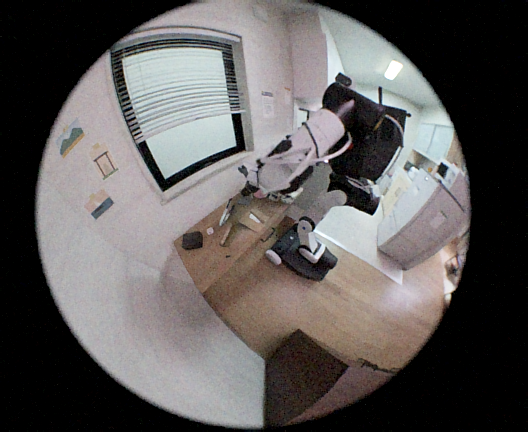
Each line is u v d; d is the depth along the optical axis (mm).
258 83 470
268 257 1176
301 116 1226
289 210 1694
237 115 646
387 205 1244
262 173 277
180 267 749
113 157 208
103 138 141
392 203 1089
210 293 968
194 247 562
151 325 207
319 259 837
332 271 980
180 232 639
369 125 120
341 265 999
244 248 561
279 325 706
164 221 522
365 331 406
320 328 605
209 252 557
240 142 804
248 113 588
